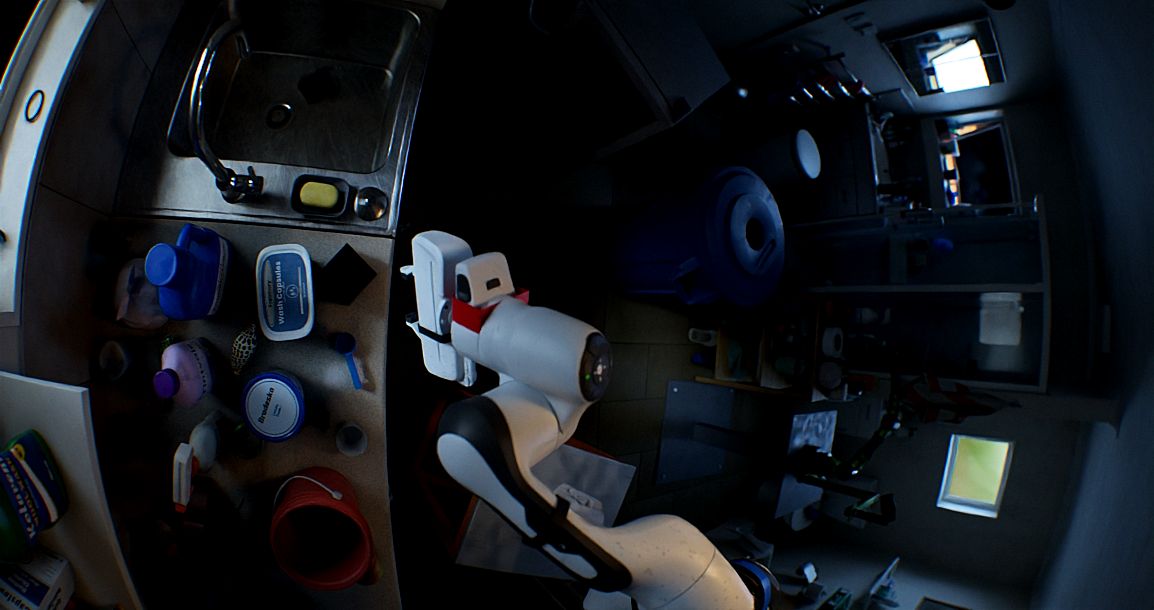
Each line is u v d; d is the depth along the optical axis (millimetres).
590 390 424
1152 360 491
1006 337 1939
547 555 391
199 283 433
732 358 2439
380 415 758
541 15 1860
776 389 2046
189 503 465
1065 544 1102
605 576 370
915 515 2337
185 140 558
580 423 2082
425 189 1634
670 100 1232
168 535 464
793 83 2333
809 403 2998
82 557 140
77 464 165
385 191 755
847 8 1585
